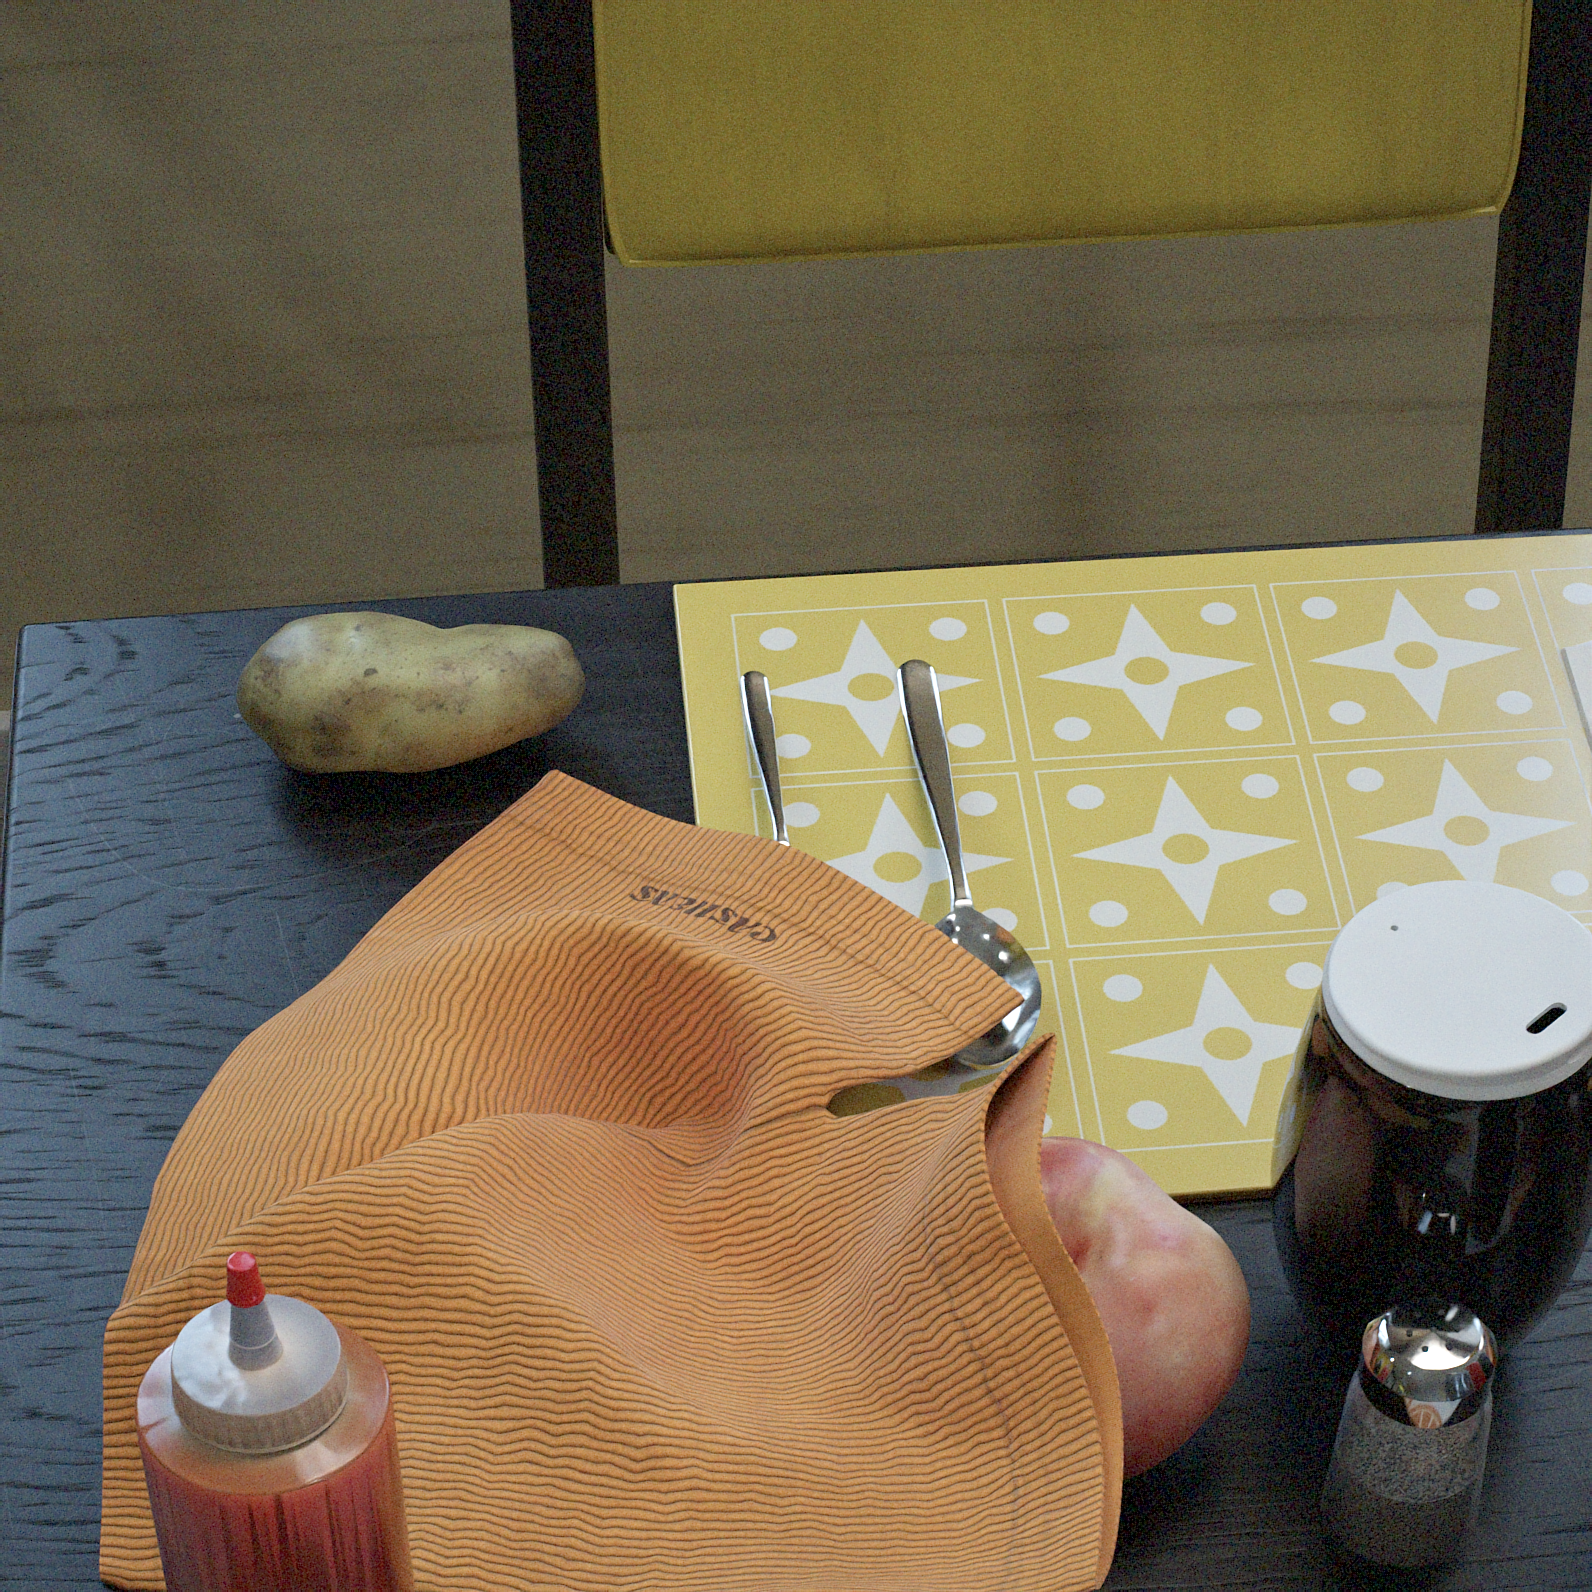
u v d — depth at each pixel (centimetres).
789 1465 102.2
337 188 205.8
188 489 218.6
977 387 218.7
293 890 123.0
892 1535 100.2
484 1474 102.5
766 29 157.6
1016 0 158.2
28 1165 115.1
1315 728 127.2
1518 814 124.4
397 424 216.9
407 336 212.8
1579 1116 101.4
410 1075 110.8
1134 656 129.6
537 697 124.1
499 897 122.2
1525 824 124.1
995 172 162.3
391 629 124.3
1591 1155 102.9
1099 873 122.7
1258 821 124.3
